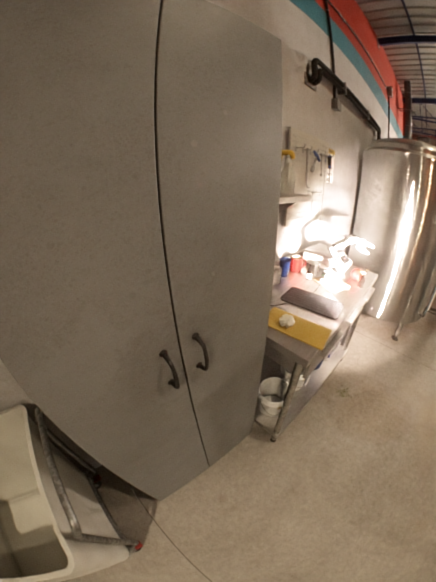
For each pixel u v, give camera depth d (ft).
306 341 2.748
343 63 3.888
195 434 2.450
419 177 4.064
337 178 5.638
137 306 1.313
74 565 0.485
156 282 1.352
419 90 8.914
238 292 1.975
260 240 1.924
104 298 1.136
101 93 0.680
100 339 1.194
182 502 2.826
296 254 5.104
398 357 5.829
